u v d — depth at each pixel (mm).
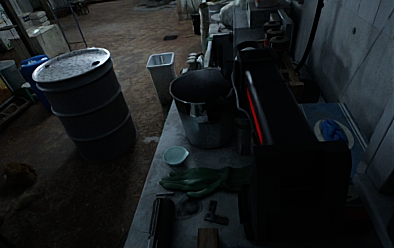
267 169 214
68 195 1962
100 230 1675
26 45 3716
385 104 564
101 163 2207
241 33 1356
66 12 8529
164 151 823
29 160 2382
